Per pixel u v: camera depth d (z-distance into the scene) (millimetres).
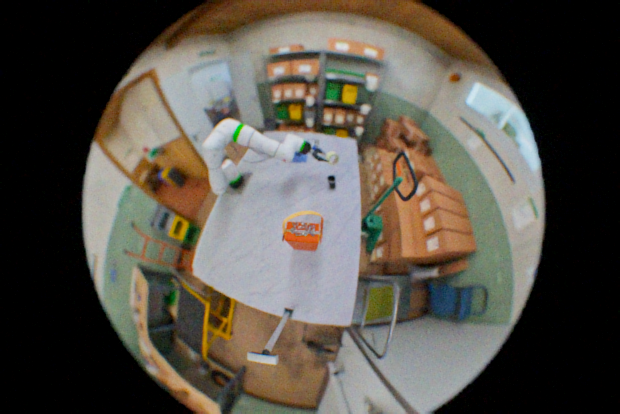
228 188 991
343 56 981
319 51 813
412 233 931
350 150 1285
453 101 650
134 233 440
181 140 1068
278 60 1145
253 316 1072
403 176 1451
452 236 641
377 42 615
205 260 700
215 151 456
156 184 1870
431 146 1465
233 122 508
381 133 2013
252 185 1027
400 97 1361
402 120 1550
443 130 1085
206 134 1364
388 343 344
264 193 988
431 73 651
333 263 753
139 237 514
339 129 2251
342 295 656
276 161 1169
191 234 1401
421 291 1171
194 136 1109
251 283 669
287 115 1969
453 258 894
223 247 764
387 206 1275
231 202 943
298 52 841
